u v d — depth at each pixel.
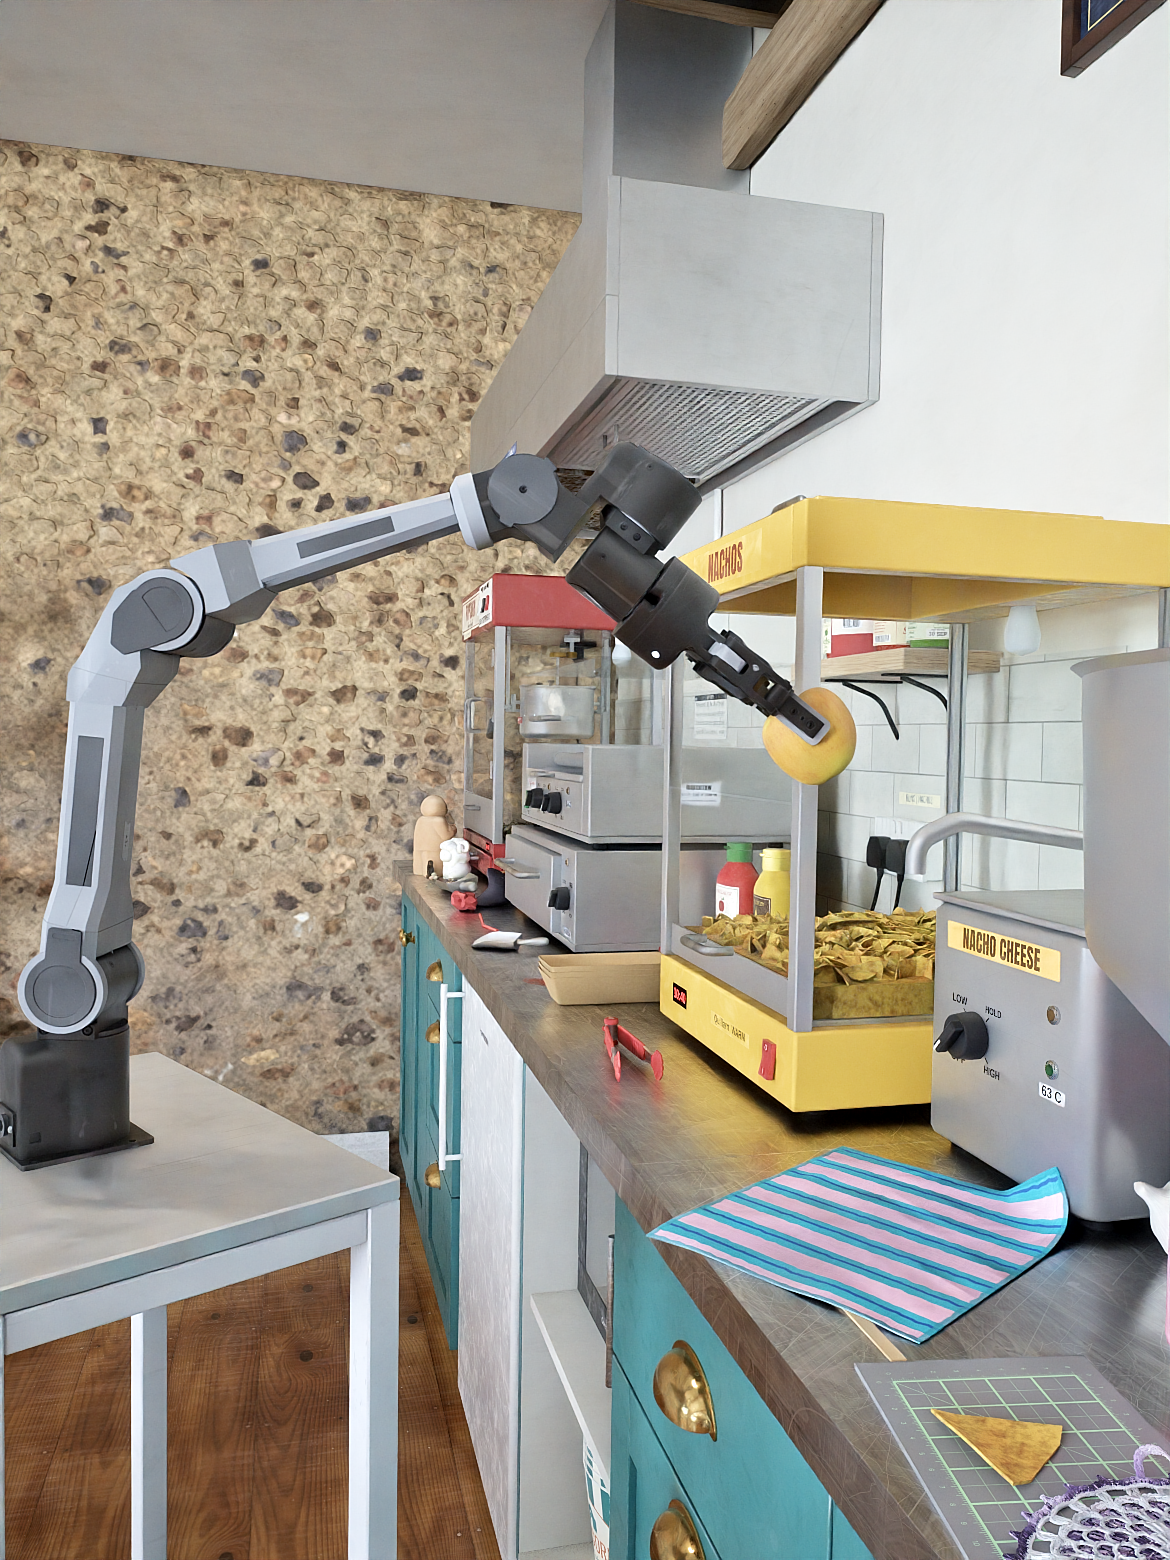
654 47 2.394
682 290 1.818
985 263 1.616
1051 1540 0.501
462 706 3.352
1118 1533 0.507
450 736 3.345
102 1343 2.431
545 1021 1.435
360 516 0.861
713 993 1.255
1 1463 0.658
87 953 0.852
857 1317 0.701
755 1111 1.098
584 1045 1.325
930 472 1.754
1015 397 1.547
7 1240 0.717
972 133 1.649
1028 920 0.886
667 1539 0.876
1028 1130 0.881
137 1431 1.134
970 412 1.650
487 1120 1.891
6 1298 0.657
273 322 3.180
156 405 3.119
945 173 1.718
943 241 1.722
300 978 3.268
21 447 3.038
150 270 3.093
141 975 0.923
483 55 2.613
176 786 3.166
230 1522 1.884
